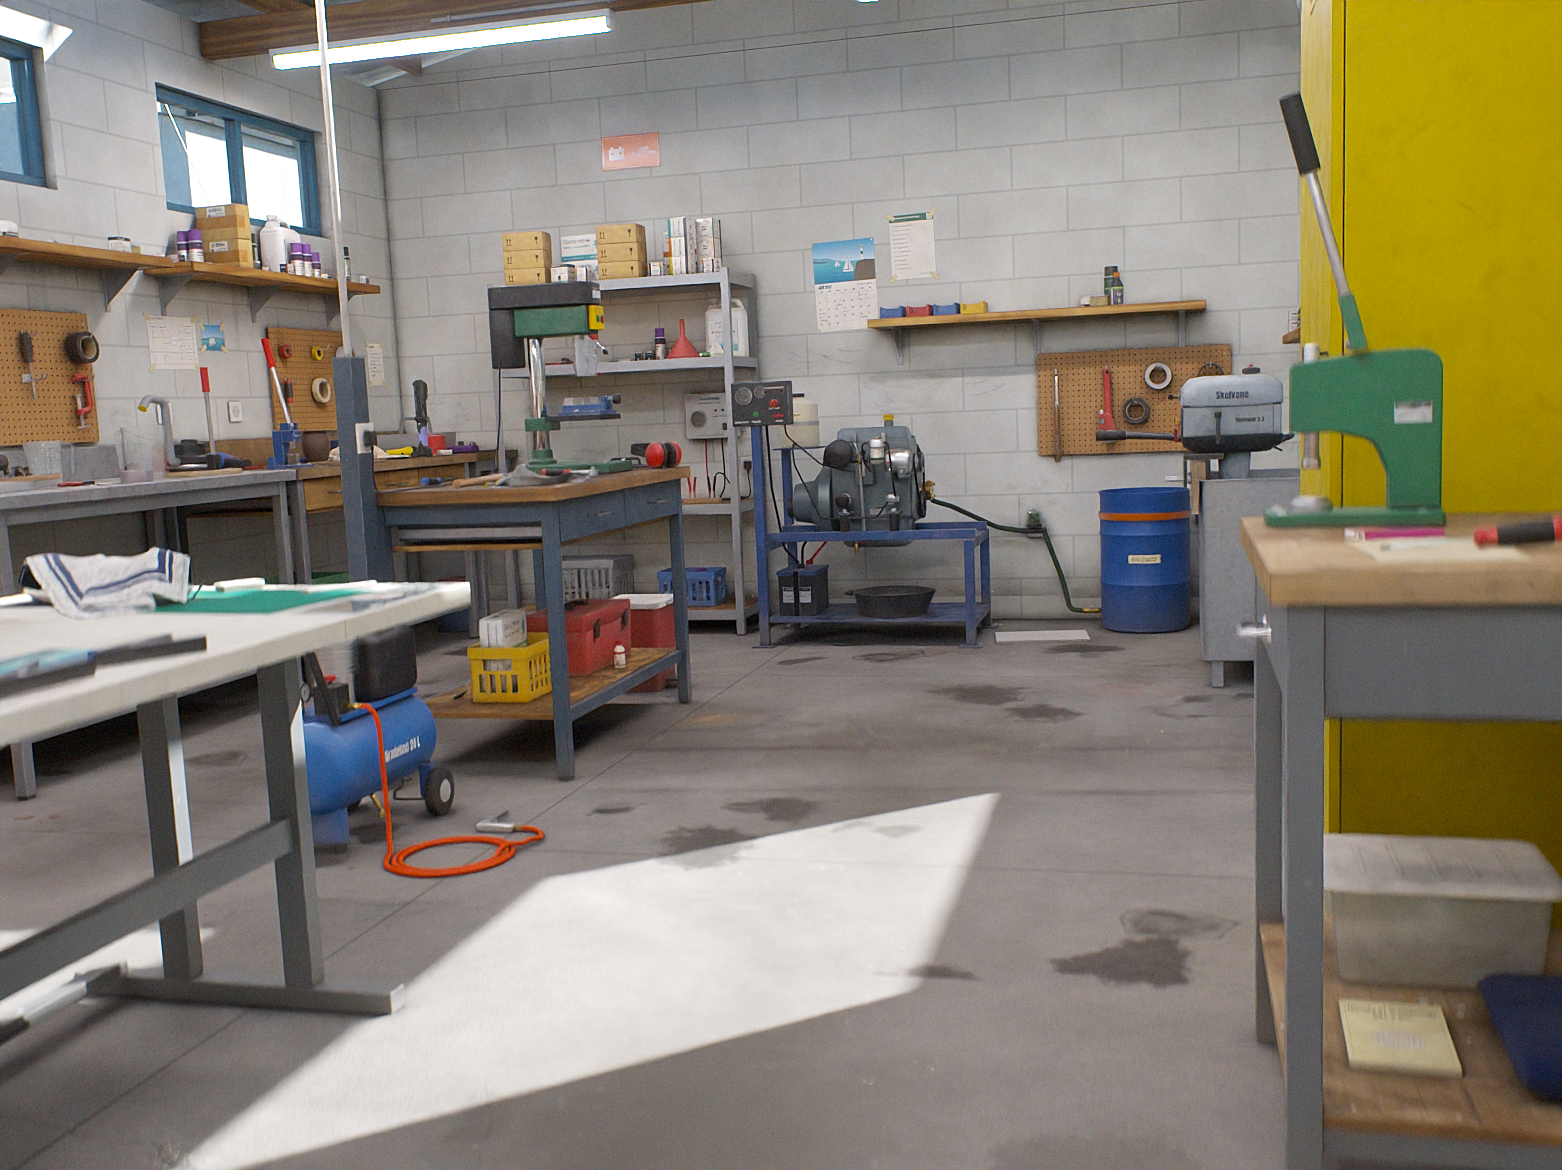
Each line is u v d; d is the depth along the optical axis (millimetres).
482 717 4309
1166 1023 2453
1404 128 2319
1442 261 2330
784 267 7034
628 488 4745
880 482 6437
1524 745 2396
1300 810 1669
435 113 7381
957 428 6927
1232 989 2580
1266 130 6408
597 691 4570
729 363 6703
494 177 7347
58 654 1993
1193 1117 2133
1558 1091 1706
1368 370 2091
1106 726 4659
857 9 6783
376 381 7406
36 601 2679
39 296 5202
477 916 3132
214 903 3295
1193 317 6590
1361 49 2319
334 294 6951
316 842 3643
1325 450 2485
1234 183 6471
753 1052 2412
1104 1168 2003
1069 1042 2398
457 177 7397
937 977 2692
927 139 6782
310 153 6938
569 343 7364
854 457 6459
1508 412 2336
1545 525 1703
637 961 2835
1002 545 6947
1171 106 6494
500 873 3422
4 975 1984
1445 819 2443
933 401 6939
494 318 5001
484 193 7372
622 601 5150
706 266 6703
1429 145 2313
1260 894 2335
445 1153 2123
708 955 2850
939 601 7061
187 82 5999
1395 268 2349
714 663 6134
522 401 7471
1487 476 2356
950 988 2639
